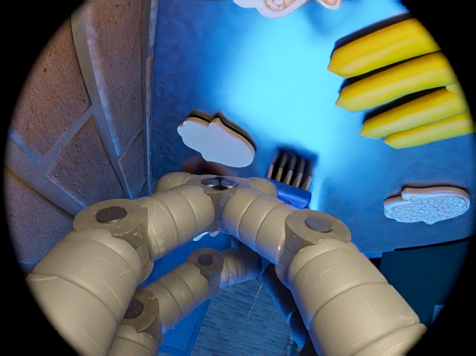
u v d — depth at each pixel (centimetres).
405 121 13.4
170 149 31.8
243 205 6.5
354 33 11.5
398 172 19.8
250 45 14.5
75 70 10.4
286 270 5.5
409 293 144.3
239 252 9.6
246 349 330.2
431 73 10.1
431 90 12.2
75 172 16.1
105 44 11.5
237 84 17.8
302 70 14.8
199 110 22.2
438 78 10.1
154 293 7.0
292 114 18.6
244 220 6.2
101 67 12.4
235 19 13.2
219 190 6.9
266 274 9.1
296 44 13.3
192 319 318.8
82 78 11.4
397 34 9.5
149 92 22.7
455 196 17.8
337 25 11.4
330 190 26.7
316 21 11.7
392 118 13.9
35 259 14.6
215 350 312.8
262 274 9.7
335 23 11.4
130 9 11.6
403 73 11.1
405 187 21.2
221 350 316.0
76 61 10.1
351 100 13.8
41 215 13.5
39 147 10.5
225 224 6.8
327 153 21.2
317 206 31.5
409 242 31.2
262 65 15.5
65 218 17.5
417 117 12.8
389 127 14.3
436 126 12.8
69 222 18.6
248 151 23.8
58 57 8.6
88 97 12.9
